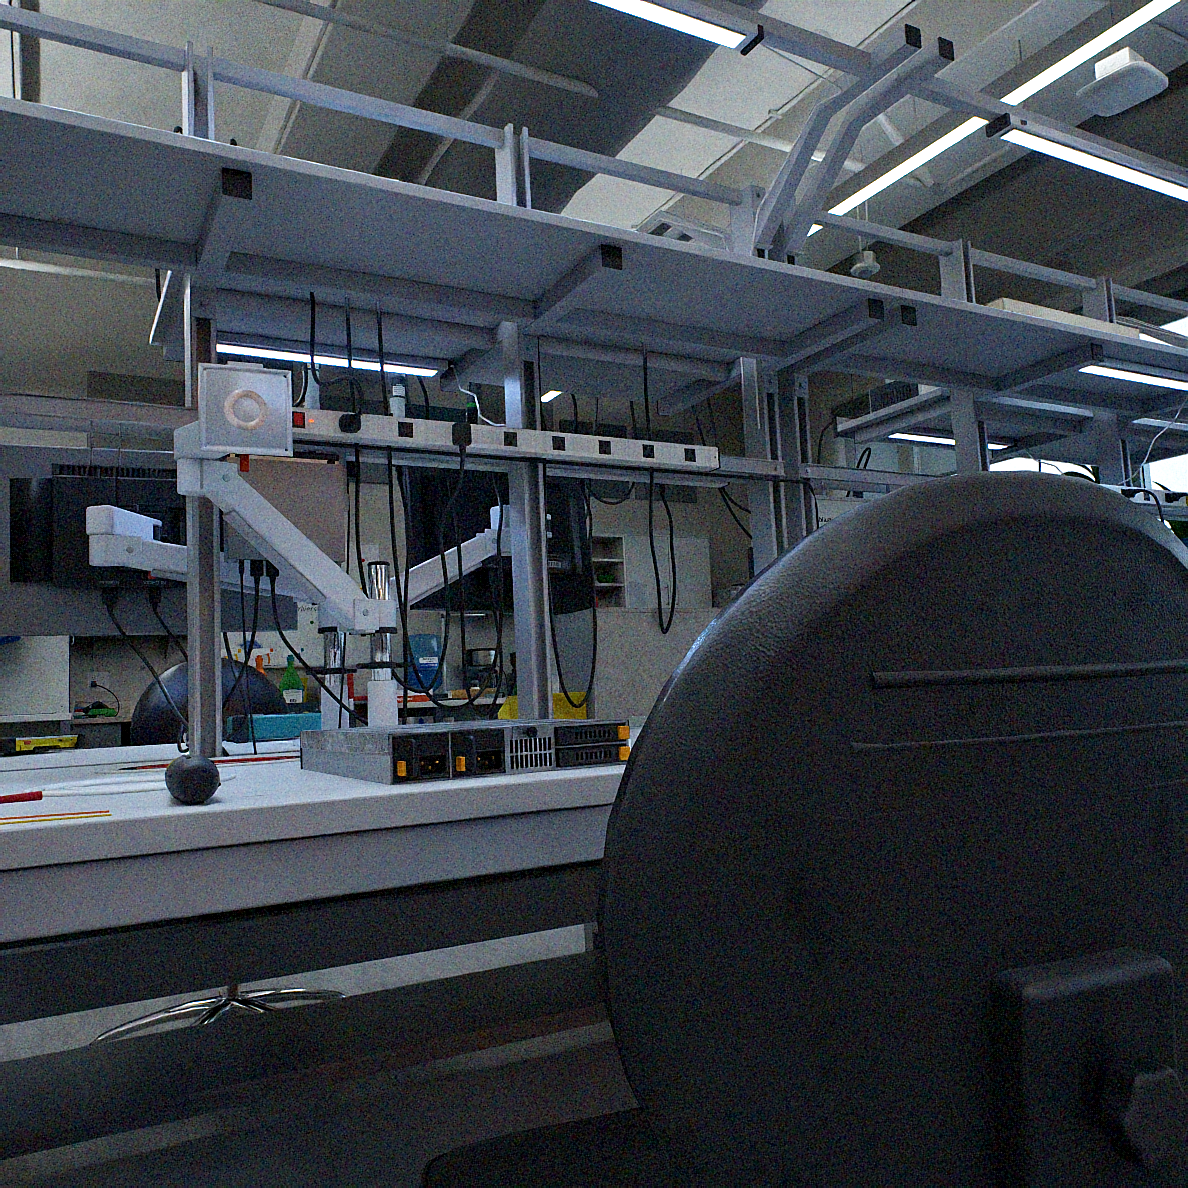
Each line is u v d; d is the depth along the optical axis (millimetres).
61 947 1388
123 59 4659
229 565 1731
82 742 2211
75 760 1694
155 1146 2081
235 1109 2254
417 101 4727
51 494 1807
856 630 444
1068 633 479
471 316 1928
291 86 1749
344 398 6969
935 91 1969
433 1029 1858
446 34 3621
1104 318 2807
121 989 1417
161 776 1059
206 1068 1712
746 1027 428
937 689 452
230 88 4914
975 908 455
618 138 4183
